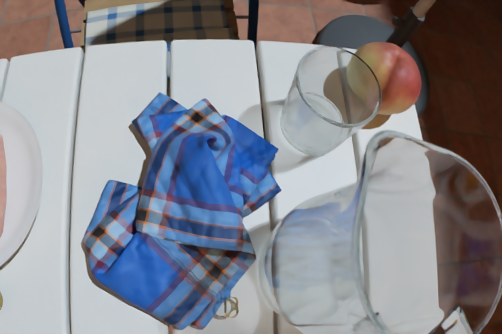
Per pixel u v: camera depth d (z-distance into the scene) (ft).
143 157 1.216
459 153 3.755
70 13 4.025
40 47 3.937
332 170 1.214
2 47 3.952
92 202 1.189
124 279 1.063
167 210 1.101
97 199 1.191
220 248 1.054
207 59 1.282
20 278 1.144
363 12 4.081
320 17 4.035
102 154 1.217
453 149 3.762
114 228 1.109
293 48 1.296
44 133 1.230
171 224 1.094
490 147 3.783
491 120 3.855
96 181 1.201
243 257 1.107
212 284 1.125
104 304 1.134
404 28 2.956
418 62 3.760
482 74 3.990
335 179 1.208
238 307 1.136
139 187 1.179
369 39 3.711
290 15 4.028
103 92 1.257
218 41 1.297
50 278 1.146
